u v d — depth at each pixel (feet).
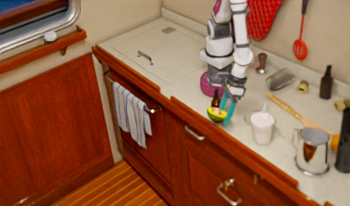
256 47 6.104
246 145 4.508
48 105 7.166
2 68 6.058
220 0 4.670
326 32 5.046
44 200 7.878
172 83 5.921
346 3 4.693
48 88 7.038
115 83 6.828
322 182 4.107
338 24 4.873
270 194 4.635
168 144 6.400
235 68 4.495
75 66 7.180
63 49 6.713
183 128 5.768
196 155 5.752
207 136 5.030
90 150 8.144
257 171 4.435
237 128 4.916
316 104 5.115
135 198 7.865
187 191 6.462
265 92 5.450
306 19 5.211
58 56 6.944
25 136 7.104
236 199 5.315
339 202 3.898
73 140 7.792
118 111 7.136
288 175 4.087
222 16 4.842
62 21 6.759
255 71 5.904
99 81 7.664
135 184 8.160
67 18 6.800
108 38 7.421
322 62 5.263
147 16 7.772
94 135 8.061
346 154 4.040
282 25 5.568
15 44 6.406
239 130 4.882
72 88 7.334
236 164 4.977
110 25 7.342
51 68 6.950
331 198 3.942
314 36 5.210
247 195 5.042
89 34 7.149
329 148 4.474
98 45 7.041
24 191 7.552
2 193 7.284
